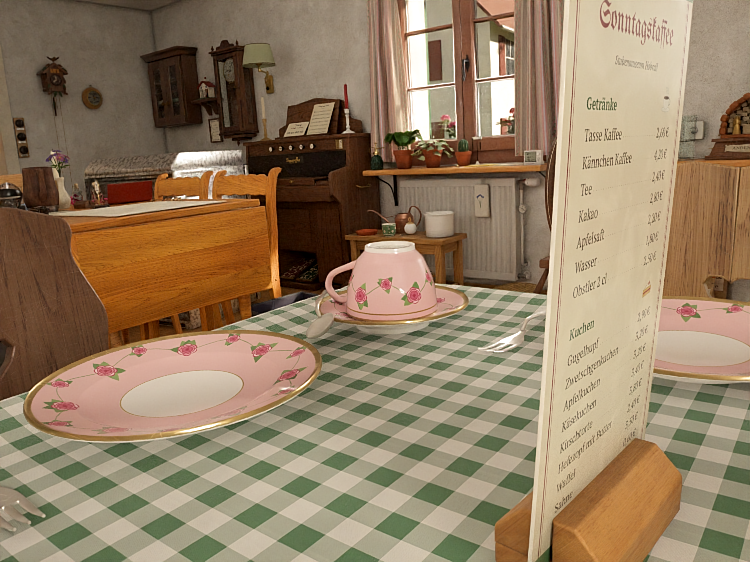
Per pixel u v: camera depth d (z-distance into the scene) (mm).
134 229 1882
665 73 220
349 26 3988
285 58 4395
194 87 5027
